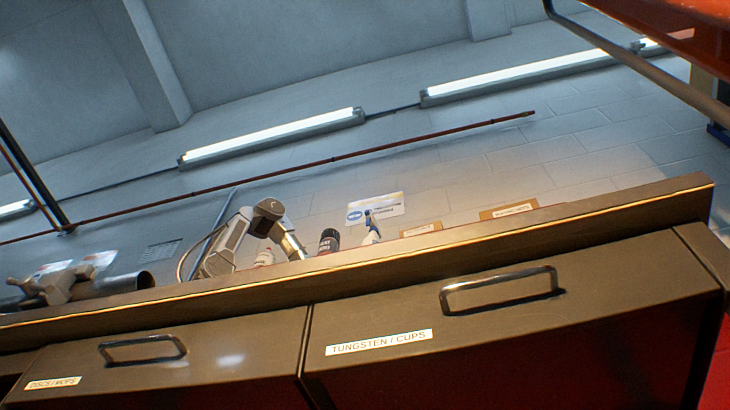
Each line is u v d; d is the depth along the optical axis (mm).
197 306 670
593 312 500
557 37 3138
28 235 2586
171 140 3553
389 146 2231
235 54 3813
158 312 681
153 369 612
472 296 578
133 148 3705
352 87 3362
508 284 578
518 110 2284
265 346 600
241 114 3584
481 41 3520
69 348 701
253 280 650
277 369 559
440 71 3137
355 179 2127
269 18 3655
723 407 829
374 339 561
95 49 3778
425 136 2203
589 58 2464
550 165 1781
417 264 618
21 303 789
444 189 1848
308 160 2456
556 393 575
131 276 845
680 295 479
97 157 3832
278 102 3570
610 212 570
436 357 526
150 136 3865
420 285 623
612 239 593
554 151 1861
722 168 1454
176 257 1966
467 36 3708
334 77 3738
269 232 1123
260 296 655
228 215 2170
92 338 709
